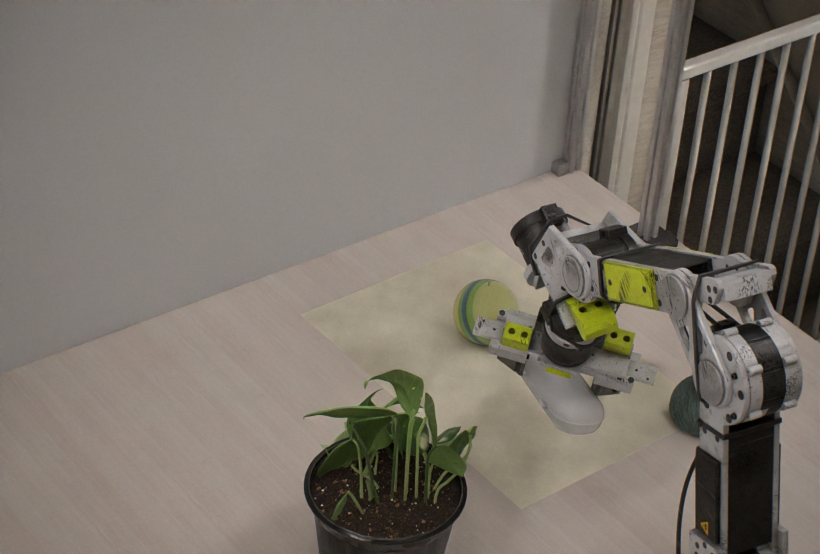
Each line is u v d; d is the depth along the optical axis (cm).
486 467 222.2
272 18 228.1
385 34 240.5
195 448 221.7
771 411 177.4
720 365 175.6
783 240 371.2
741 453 180.8
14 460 218.2
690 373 238.4
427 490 199.8
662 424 230.3
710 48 386.5
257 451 222.0
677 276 178.6
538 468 222.6
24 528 209.7
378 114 246.7
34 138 215.9
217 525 211.9
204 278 242.6
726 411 177.5
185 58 223.2
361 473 197.9
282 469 219.8
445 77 250.7
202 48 224.0
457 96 253.9
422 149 254.9
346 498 196.7
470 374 235.5
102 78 217.5
